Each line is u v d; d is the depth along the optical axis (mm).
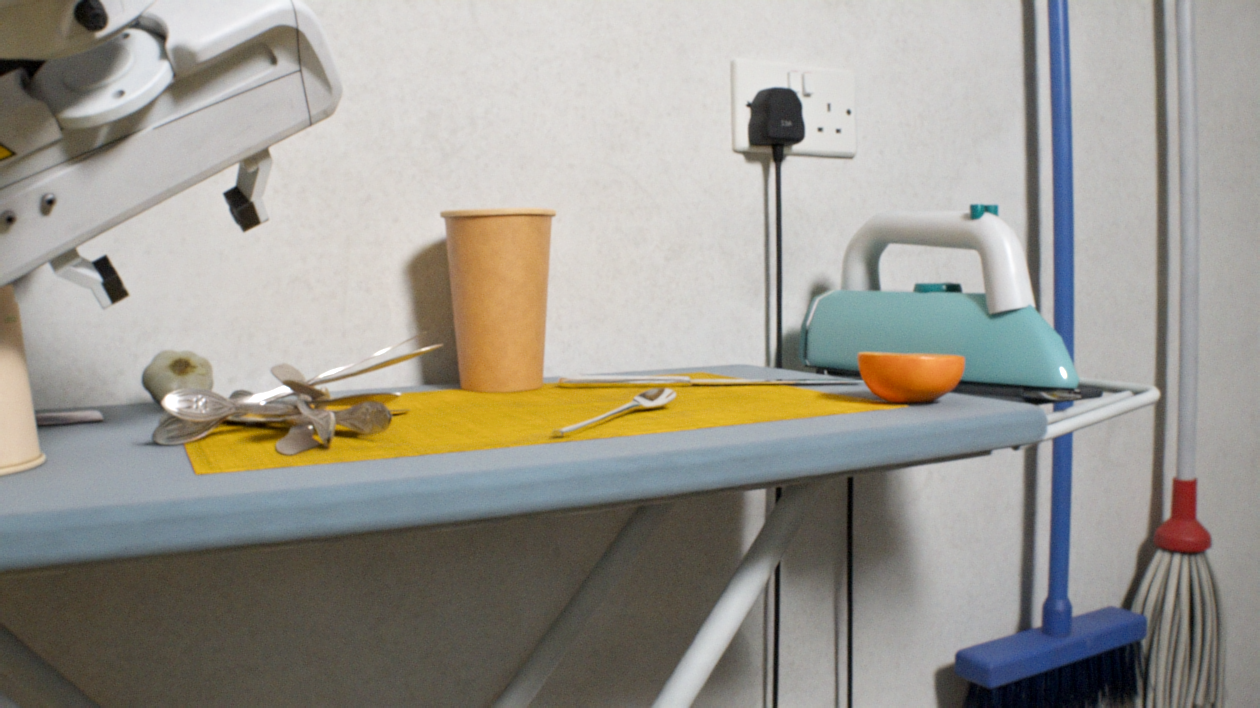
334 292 828
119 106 409
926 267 1105
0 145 396
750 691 1032
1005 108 1149
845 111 1035
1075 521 1240
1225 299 1362
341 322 832
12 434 487
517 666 917
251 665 811
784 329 1025
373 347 845
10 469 482
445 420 651
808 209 1031
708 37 970
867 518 1087
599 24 919
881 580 1101
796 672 1057
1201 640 1223
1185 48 1201
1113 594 1285
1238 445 1396
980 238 812
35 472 489
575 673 943
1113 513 1274
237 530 440
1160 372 1302
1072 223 1106
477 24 869
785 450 568
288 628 824
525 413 677
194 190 774
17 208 417
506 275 778
